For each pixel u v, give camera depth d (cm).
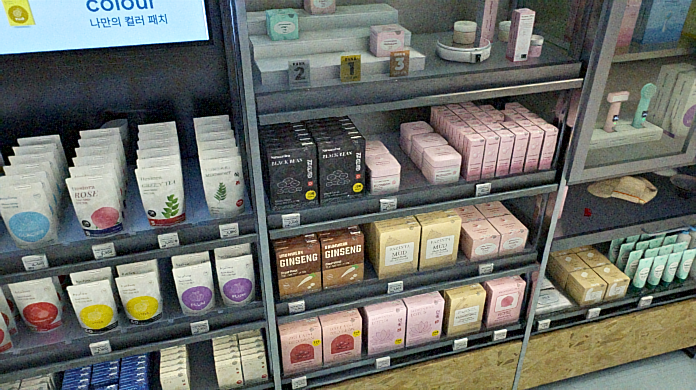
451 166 151.2
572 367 213.8
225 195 136.0
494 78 139.0
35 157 134.8
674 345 227.2
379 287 164.3
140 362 164.8
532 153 157.0
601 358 216.4
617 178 203.5
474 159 152.0
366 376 183.0
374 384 184.0
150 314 147.5
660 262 203.3
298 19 143.9
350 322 170.4
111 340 145.4
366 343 180.1
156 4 141.1
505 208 183.1
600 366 219.2
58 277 158.2
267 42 136.0
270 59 135.5
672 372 230.6
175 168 130.2
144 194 130.9
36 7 134.0
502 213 180.5
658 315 212.6
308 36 140.8
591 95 146.1
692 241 220.3
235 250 153.4
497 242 171.1
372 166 146.2
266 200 146.5
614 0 133.4
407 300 178.1
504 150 153.6
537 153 157.5
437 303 177.5
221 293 153.0
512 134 152.2
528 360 202.9
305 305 159.3
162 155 138.4
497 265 174.6
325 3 146.1
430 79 133.8
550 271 216.0
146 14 141.7
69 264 129.1
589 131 152.3
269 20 135.3
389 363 181.6
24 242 126.7
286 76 129.8
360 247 156.5
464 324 186.7
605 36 137.9
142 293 144.2
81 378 159.8
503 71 138.7
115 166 136.6
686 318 219.4
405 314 175.9
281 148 134.5
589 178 161.5
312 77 131.8
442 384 195.1
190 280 146.5
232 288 151.4
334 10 147.9
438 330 184.5
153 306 147.1
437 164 149.6
